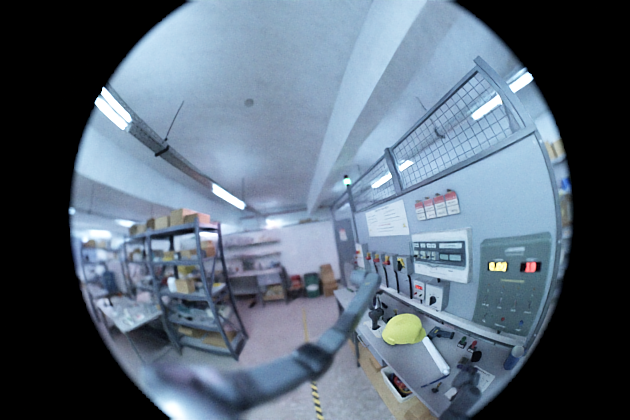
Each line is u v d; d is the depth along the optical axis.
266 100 1.153
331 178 2.411
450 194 0.505
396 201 0.983
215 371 0.090
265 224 6.018
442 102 0.402
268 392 0.098
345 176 1.973
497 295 0.186
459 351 0.235
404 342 0.485
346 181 1.964
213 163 1.969
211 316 1.289
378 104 0.843
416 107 1.371
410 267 0.839
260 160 2.375
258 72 0.774
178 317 0.967
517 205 0.166
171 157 0.698
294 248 3.847
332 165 1.938
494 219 0.285
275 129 1.682
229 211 4.857
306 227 3.943
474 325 0.269
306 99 1.270
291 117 1.524
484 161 0.293
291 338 1.636
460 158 1.679
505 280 0.169
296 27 0.398
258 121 1.441
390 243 1.122
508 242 0.185
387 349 0.510
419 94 1.114
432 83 0.867
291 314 2.431
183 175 1.884
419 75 0.815
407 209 0.876
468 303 0.367
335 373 0.888
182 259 1.187
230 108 1.080
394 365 0.373
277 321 2.163
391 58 0.414
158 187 1.418
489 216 0.311
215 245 3.265
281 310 2.624
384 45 0.381
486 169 0.293
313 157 2.688
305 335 1.705
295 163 2.797
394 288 1.078
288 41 0.526
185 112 0.800
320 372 0.203
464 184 0.427
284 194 4.728
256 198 4.513
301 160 2.722
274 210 6.451
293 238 3.887
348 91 1.006
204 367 0.084
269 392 0.099
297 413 0.351
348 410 0.367
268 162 2.519
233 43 0.379
